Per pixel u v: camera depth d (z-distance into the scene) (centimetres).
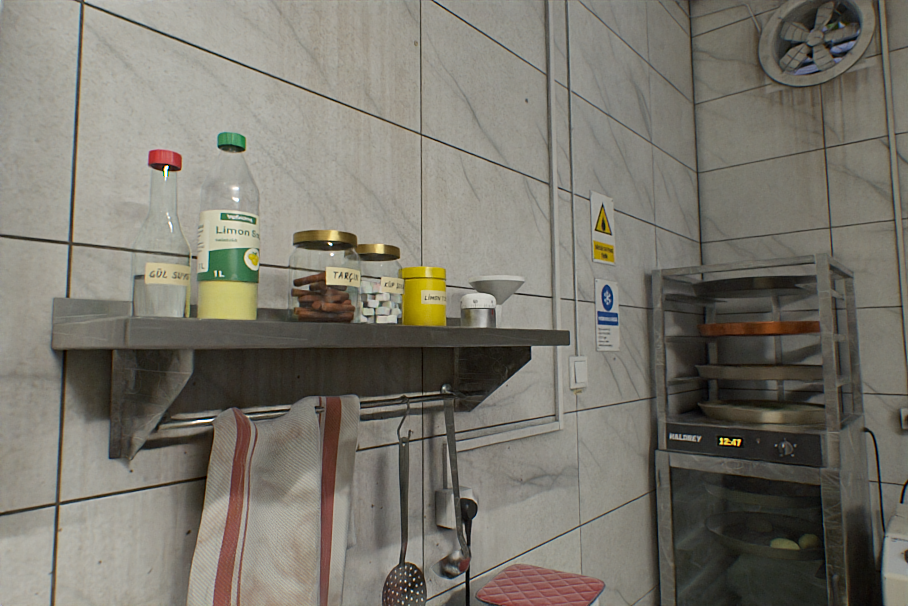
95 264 70.6
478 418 124.4
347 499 85.7
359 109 104.7
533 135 148.8
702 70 247.5
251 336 61.6
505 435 129.2
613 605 164.8
